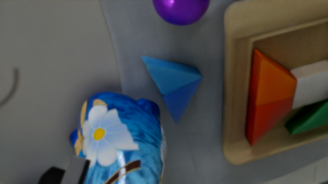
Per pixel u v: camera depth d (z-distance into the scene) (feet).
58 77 1.111
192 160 1.475
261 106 1.264
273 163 1.632
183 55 1.189
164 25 1.111
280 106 1.296
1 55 1.025
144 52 1.142
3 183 1.277
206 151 1.470
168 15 0.958
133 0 1.040
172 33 1.133
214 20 1.149
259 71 1.166
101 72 1.142
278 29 1.146
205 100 1.319
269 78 1.192
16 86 1.089
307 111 1.402
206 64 1.234
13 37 1.007
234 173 1.595
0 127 1.151
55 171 0.447
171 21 0.974
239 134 1.411
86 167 0.448
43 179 0.434
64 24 1.026
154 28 1.107
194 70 1.189
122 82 1.180
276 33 1.149
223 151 1.447
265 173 1.655
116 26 1.069
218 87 1.303
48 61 1.074
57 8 0.996
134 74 1.176
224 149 1.441
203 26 1.150
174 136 1.376
